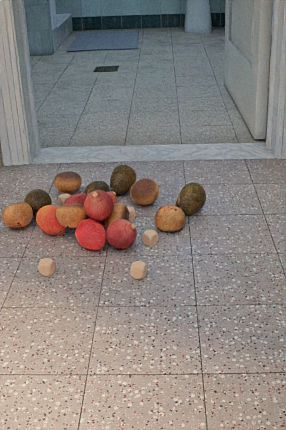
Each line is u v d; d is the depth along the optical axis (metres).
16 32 1.713
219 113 2.311
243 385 0.952
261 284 1.217
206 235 1.417
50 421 0.896
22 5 1.740
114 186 1.613
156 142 2.029
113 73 3.006
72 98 2.593
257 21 1.846
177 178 1.737
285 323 1.095
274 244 1.368
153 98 2.545
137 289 1.218
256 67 1.900
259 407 0.906
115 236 1.328
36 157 1.939
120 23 4.317
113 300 1.186
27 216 1.450
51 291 1.223
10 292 1.224
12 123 1.818
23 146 1.858
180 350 1.038
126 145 2.014
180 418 0.893
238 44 2.316
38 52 3.512
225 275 1.254
